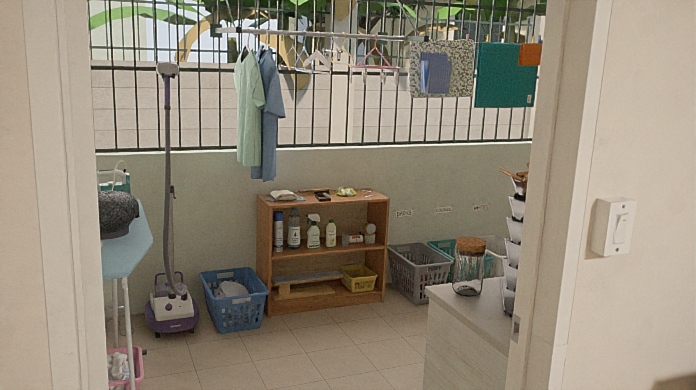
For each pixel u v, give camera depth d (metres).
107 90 5.750
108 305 3.734
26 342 0.953
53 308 0.957
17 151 0.888
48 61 0.877
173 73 3.179
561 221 1.346
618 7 1.243
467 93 4.174
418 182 4.372
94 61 5.652
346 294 4.035
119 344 3.421
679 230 1.464
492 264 4.473
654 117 1.350
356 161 4.148
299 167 4.002
